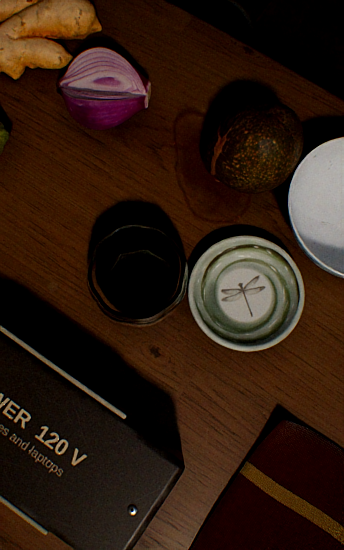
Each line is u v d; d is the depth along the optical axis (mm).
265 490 419
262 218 476
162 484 352
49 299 461
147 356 449
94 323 455
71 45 519
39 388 367
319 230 460
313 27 1583
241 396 440
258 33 1578
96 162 490
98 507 348
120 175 486
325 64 1552
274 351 449
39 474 354
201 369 446
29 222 477
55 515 347
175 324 455
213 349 449
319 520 414
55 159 491
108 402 369
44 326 455
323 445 426
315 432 433
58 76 511
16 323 456
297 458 424
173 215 477
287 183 483
